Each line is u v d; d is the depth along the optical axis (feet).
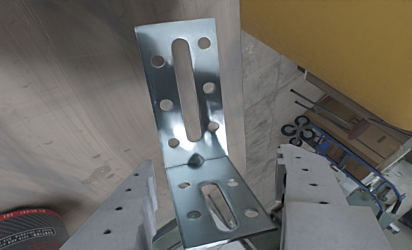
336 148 9.562
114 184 0.783
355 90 2.908
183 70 0.610
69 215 0.766
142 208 0.263
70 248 0.215
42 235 0.592
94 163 0.666
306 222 0.183
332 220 0.183
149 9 0.459
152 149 0.765
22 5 0.353
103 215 0.254
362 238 0.167
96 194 0.767
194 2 0.499
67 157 0.599
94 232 0.232
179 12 0.497
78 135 0.572
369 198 22.601
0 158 0.501
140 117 0.641
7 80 0.409
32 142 0.517
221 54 0.644
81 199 0.743
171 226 4.676
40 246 0.570
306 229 0.177
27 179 0.577
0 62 0.386
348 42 2.487
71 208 0.747
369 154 8.473
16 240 0.559
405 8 2.021
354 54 2.516
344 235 0.170
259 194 15.103
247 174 11.212
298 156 0.341
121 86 0.543
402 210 21.757
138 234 0.234
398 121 2.785
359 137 8.827
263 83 6.643
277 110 8.285
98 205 0.815
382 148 8.521
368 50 2.371
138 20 0.462
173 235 4.672
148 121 0.668
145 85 0.578
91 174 0.690
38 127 0.501
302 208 0.195
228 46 0.638
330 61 2.848
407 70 2.198
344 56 2.630
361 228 0.174
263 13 3.183
